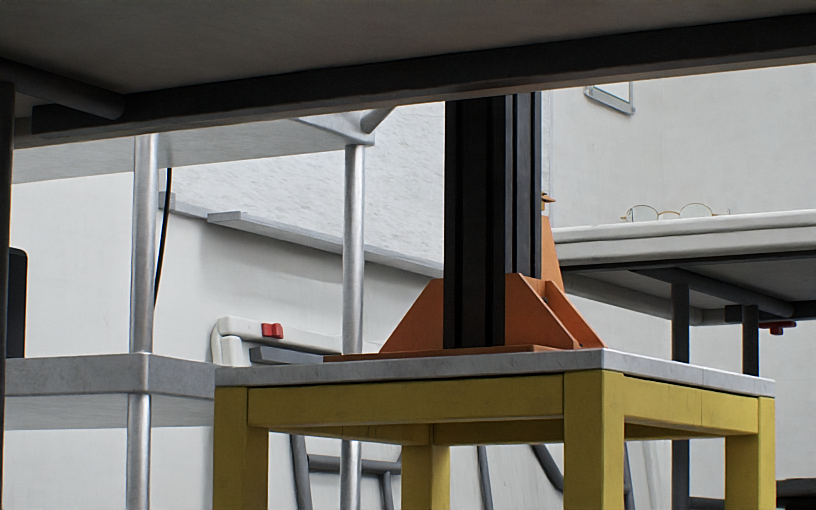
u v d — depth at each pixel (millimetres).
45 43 1782
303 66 1859
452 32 1737
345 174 2709
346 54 1815
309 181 4267
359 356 1829
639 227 2779
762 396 1901
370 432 1991
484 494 4669
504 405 1705
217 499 1843
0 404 1774
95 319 3691
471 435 2049
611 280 3171
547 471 4961
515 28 1721
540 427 2011
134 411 2300
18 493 3491
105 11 1679
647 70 1735
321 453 4165
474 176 1878
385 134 4526
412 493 2075
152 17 1697
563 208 5247
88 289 3680
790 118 5609
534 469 4919
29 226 3556
